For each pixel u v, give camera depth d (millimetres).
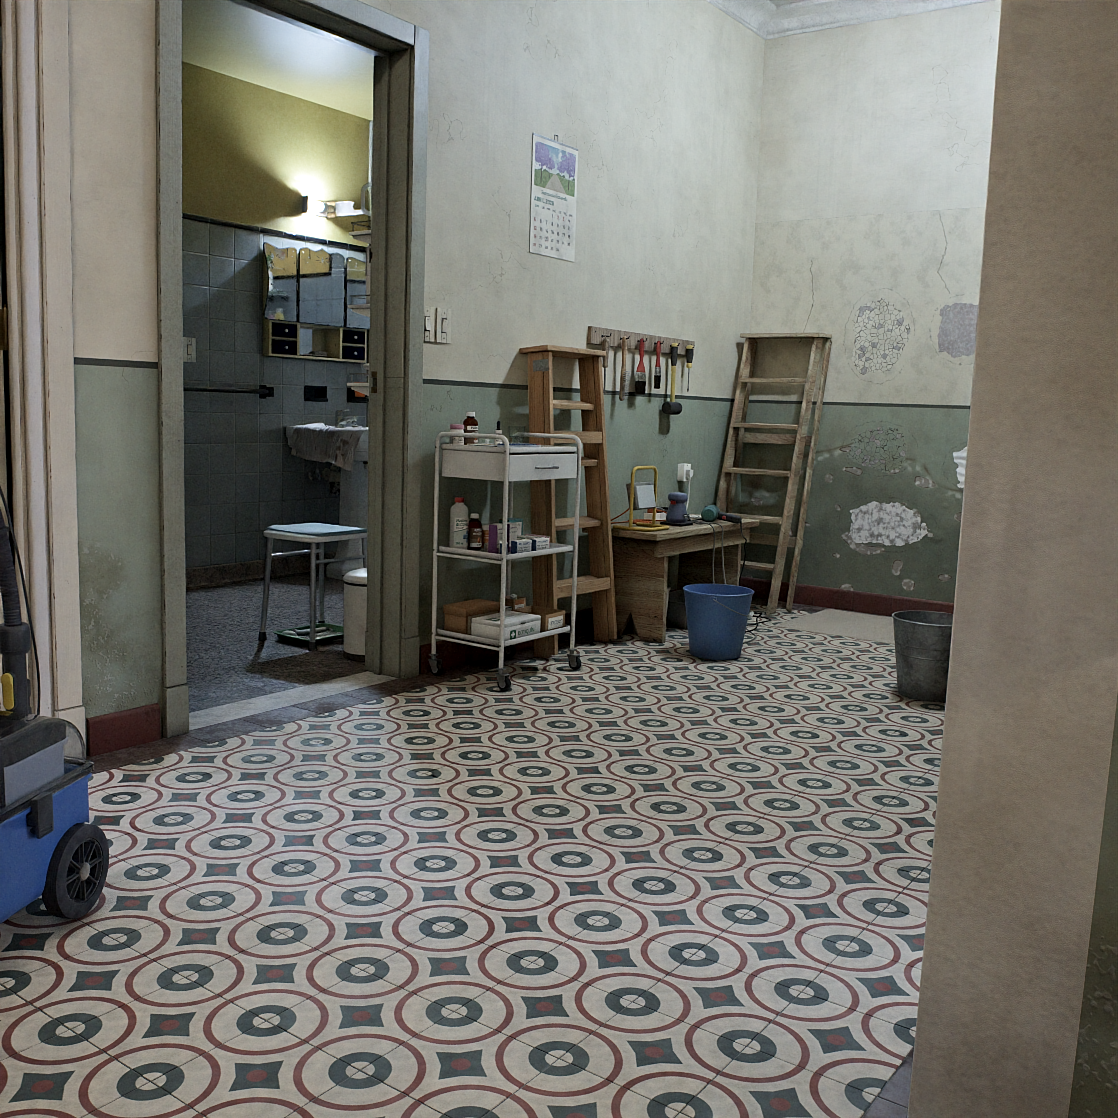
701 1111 1468
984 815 1046
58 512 2686
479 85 3776
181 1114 1421
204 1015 1656
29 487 2707
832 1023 1695
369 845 2330
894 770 2952
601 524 4412
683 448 5195
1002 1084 1058
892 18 5051
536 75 4019
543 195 4124
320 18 3230
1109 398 950
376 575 3771
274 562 5826
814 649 4483
